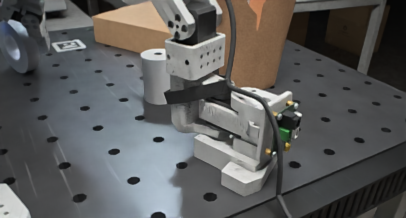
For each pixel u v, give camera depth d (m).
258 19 0.537
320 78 0.561
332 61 0.628
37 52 0.502
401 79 2.657
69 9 1.043
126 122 0.422
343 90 0.529
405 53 3.175
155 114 0.440
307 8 1.454
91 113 0.435
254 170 0.329
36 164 0.348
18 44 0.490
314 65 0.607
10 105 0.442
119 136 0.396
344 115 0.465
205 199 0.331
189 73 0.316
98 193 0.319
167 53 0.318
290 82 0.542
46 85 0.493
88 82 0.506
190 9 0.299
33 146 0.373
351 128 0.438
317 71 0.585
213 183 0.339
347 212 0.364
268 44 0.470
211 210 0.310
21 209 0.276
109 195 0.318
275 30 0.463
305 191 0.342
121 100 0.473
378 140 0.419
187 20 0.293
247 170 0.332
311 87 0.531
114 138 0.393
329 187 0.348
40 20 0.461
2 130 0.395
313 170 0.364
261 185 0.333
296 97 0.500
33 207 0.301
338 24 3.102
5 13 0.437
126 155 0.368
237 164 0.339
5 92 0.470
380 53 3.126
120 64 0.566
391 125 0.451
